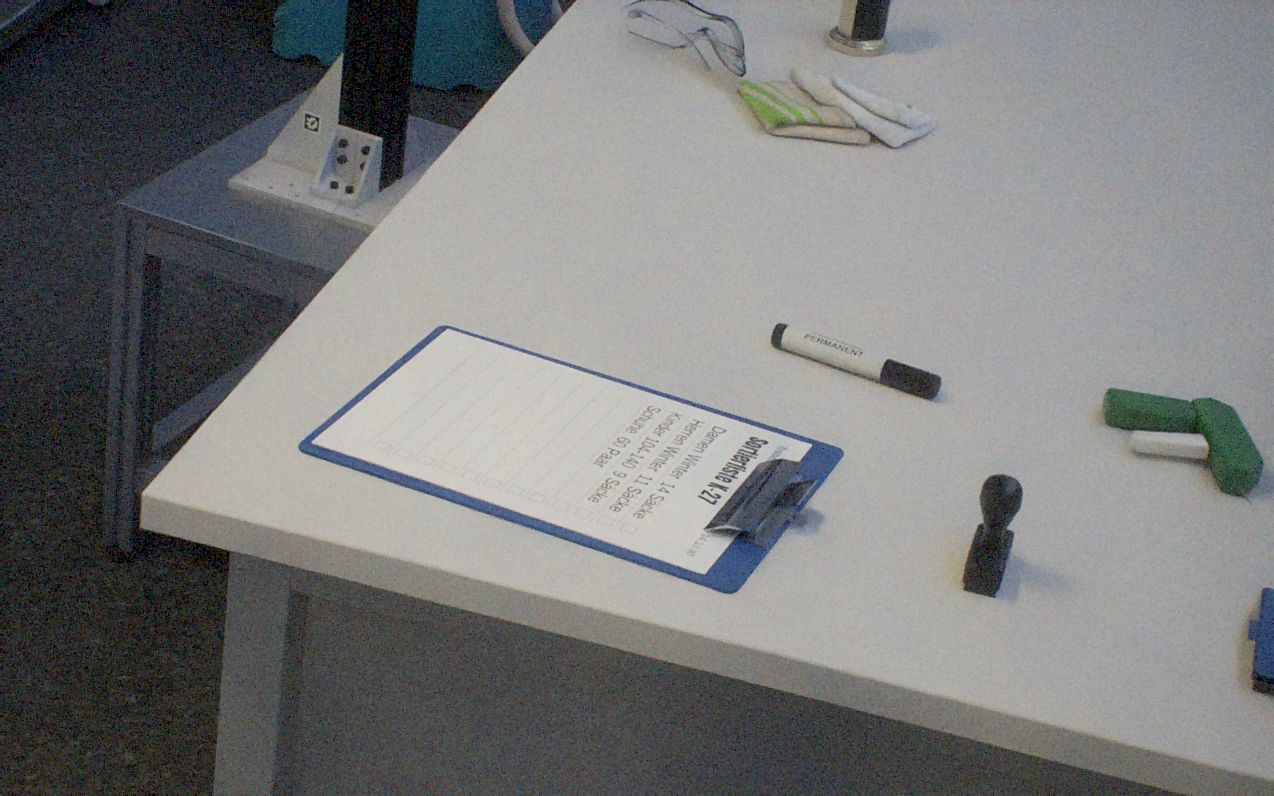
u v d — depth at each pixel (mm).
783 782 1951
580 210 2363
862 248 2367
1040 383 2188
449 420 2009
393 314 2153
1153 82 2800
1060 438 2112
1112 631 1880
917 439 2082
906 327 2245
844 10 2759
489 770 2011
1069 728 1773
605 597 1837
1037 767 1838
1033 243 2420
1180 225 2494
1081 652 1852
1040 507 2015
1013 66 2791
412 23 3247
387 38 3210
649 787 1982
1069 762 1783
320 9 4827
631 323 2190
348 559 1859
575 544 1890
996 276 2351
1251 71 2862
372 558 1854
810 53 2753
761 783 1956
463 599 1849
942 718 1793
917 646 1832
